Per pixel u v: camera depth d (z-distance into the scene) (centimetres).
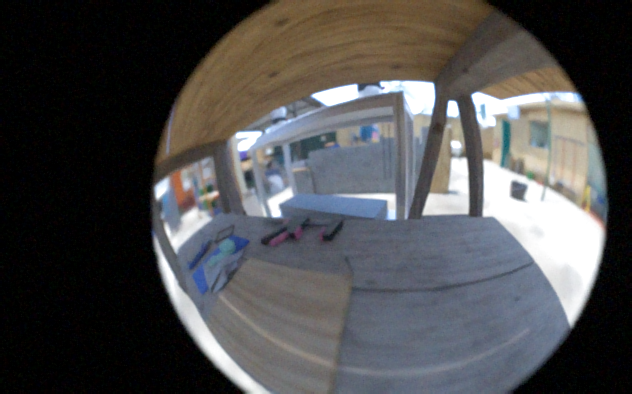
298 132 83.5
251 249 29.3
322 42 12.5
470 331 11.7
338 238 36.0
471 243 29.9
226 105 16.4
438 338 12.3
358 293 21.1
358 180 169.1
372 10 5.7
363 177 167.1
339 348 11.8
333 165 163.4
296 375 5.6
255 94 21.6
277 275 21.7
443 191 162.4
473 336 10.8
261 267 22.7
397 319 16.3
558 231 57.0
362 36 12.8
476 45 8.0
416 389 5.5
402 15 6.7
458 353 9.2
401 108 38.5
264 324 11.4
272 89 24.1
